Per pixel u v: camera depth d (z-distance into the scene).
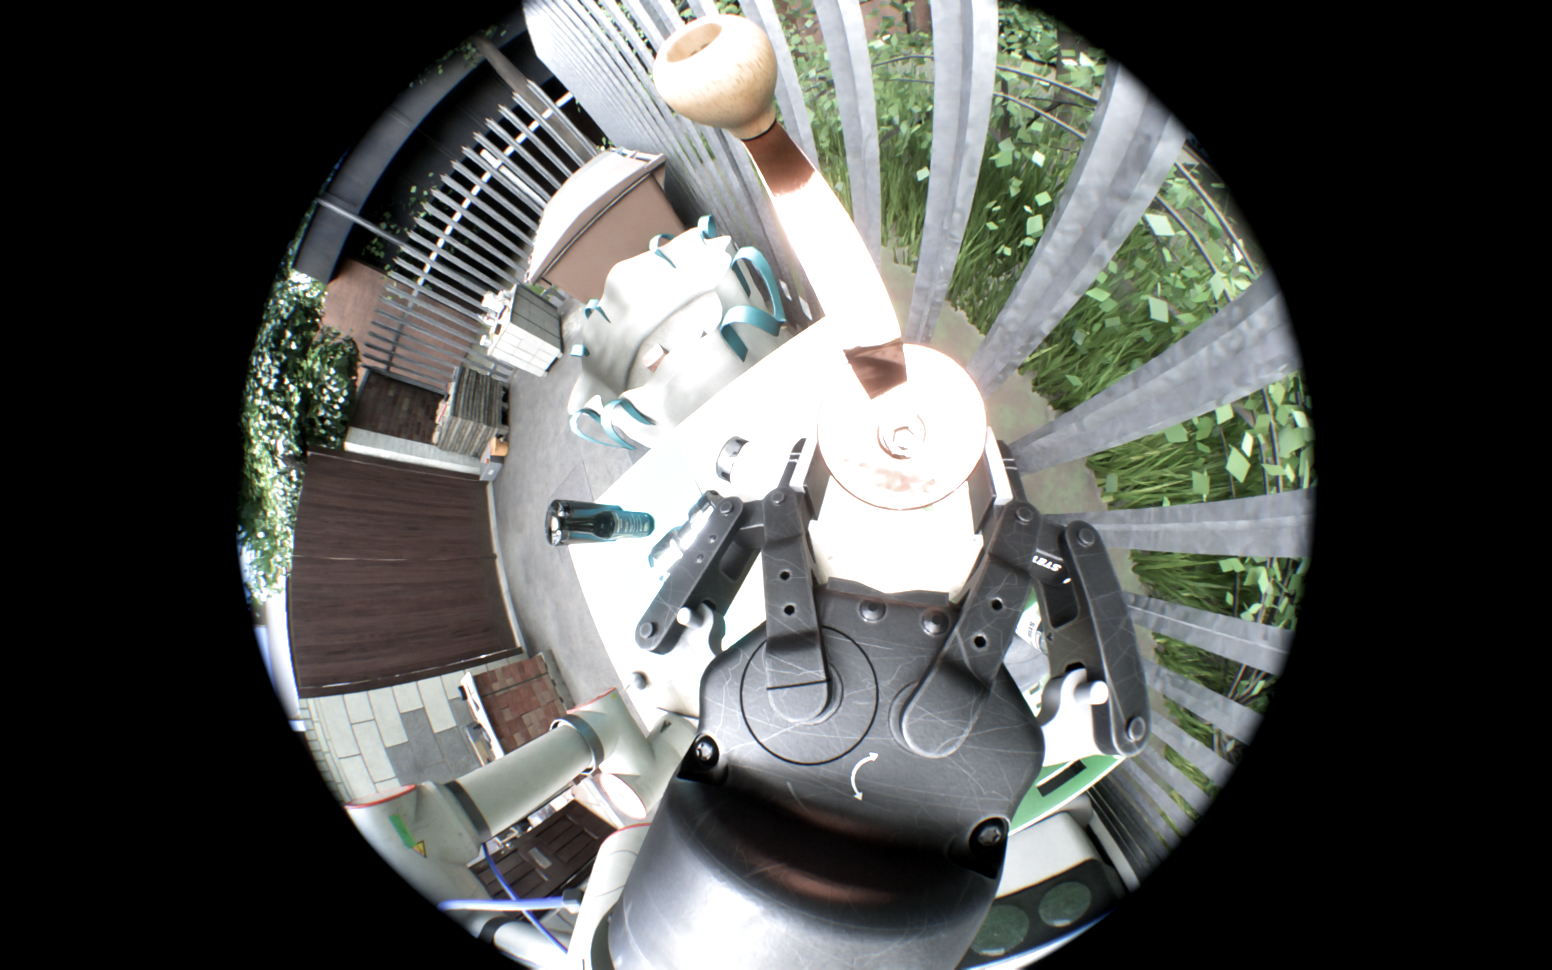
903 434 0.075
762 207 0.561
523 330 1.703
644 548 0.583
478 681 1.052
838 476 0.097
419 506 1.520
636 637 0.069
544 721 1.284
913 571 0.418
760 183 1.758
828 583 0.067
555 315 2.275
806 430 0.508
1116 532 0.214
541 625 1.799
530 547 1.941
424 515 1.548
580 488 1.762
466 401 1.925
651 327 1.174
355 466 0.887
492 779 0.132
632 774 0.313
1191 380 0.068
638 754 0.347
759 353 0.803
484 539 2.134
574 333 2.178
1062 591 0.054
